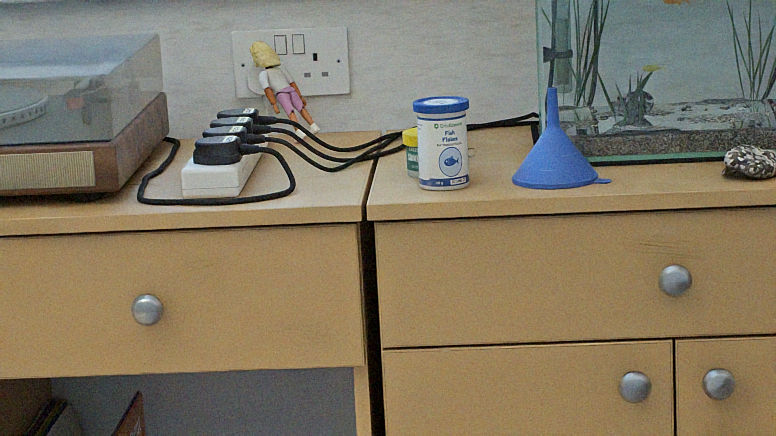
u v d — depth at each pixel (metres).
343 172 2.070
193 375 2.384
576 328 1.939
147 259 1.943
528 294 1.933
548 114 1.953
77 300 1.957
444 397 1.963
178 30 2.317
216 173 1.962
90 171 1.955
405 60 2.313
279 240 1.931
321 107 2.331
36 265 1.950
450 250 1.925
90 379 2.392
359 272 1.937
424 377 1.959
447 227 1.920
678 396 1.951
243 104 2.335
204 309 1.952
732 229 1.907
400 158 2.131
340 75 2.311
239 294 1.946
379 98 2.325
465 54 2.307
